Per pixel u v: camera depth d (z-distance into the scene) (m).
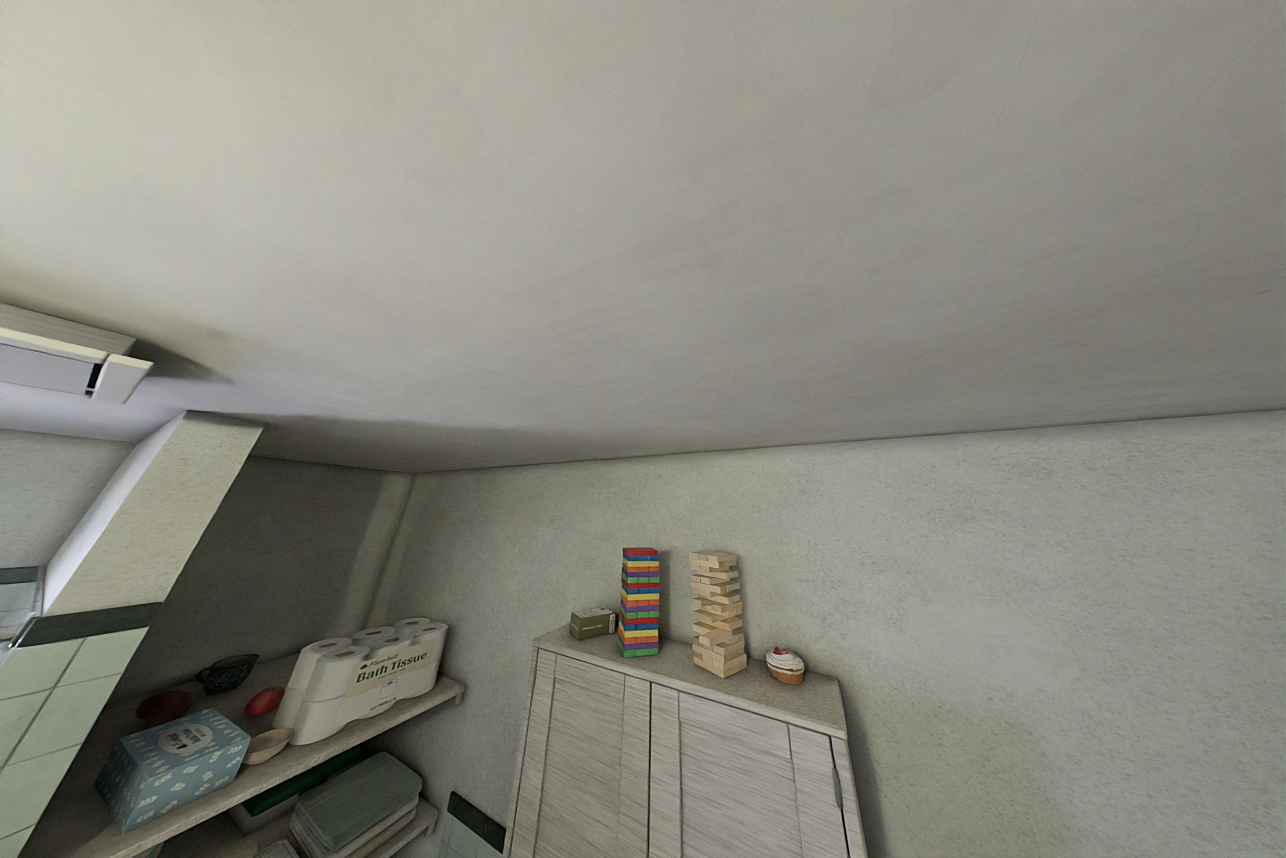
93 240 0.210
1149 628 0.451
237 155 0.157
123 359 0.313
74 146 0.154
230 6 0.110
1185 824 0.389
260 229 0.198
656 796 0.513
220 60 0.123
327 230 0.198
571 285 0.242
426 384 0.441
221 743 0.613
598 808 0.549
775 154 0.151
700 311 0.269
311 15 0.111
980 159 0.151
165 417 0.641
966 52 0.117
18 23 0.115
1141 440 0.519
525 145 0.150
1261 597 0.421
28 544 0.782
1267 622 0.412
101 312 0.289
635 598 0.690
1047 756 0.451
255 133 0.147
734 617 0.657
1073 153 0.148
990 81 0.124
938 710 0.514
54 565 0.683
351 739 0.722
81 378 0.352
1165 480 0.493
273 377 0.428
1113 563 0.487
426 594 1.204
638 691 0.583
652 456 0.957
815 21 0.110
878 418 0.548
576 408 0.530
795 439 0.710
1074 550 0.509
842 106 0.133
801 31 0.113
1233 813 0.378
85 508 0.850
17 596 0.759
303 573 1.186
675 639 0.737
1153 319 0.267
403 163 0.159
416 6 0.109
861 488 0.676
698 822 0.481
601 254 0.212
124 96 0.135
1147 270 0.215
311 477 1.248
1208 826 0.382
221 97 0.134
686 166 0.157
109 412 0.614
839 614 0.616
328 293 0.257
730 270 0.223
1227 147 0.144
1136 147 0.145
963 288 0.236
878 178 0.161
